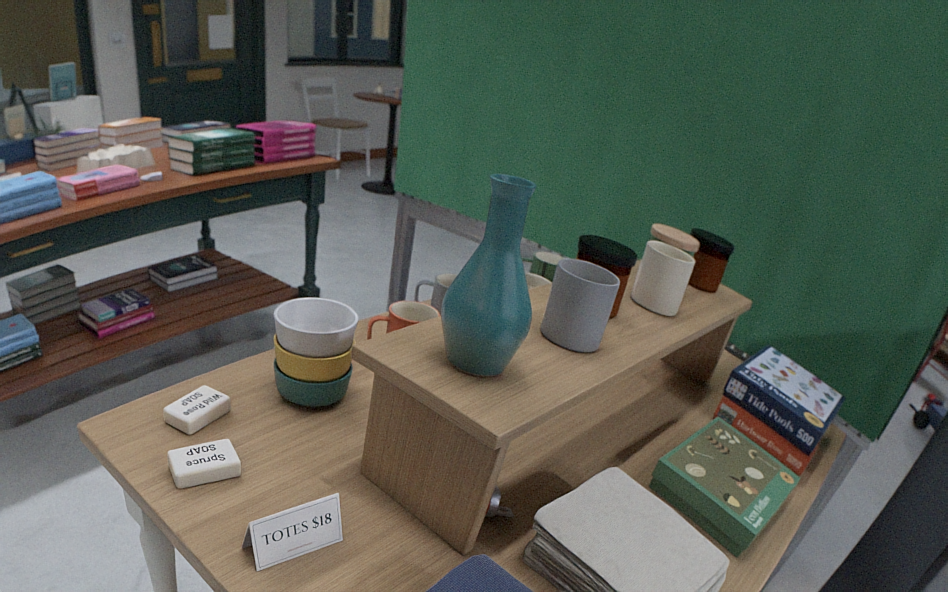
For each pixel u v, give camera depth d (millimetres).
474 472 612
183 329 2167
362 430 844
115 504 1858
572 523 632
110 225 1695
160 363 2390
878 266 709
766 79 689
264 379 936
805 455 748
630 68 923
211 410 847
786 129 722
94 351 2090
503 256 497
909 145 510
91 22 2996
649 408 892
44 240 1614
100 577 1672
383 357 616
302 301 839
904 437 2186
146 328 2185
